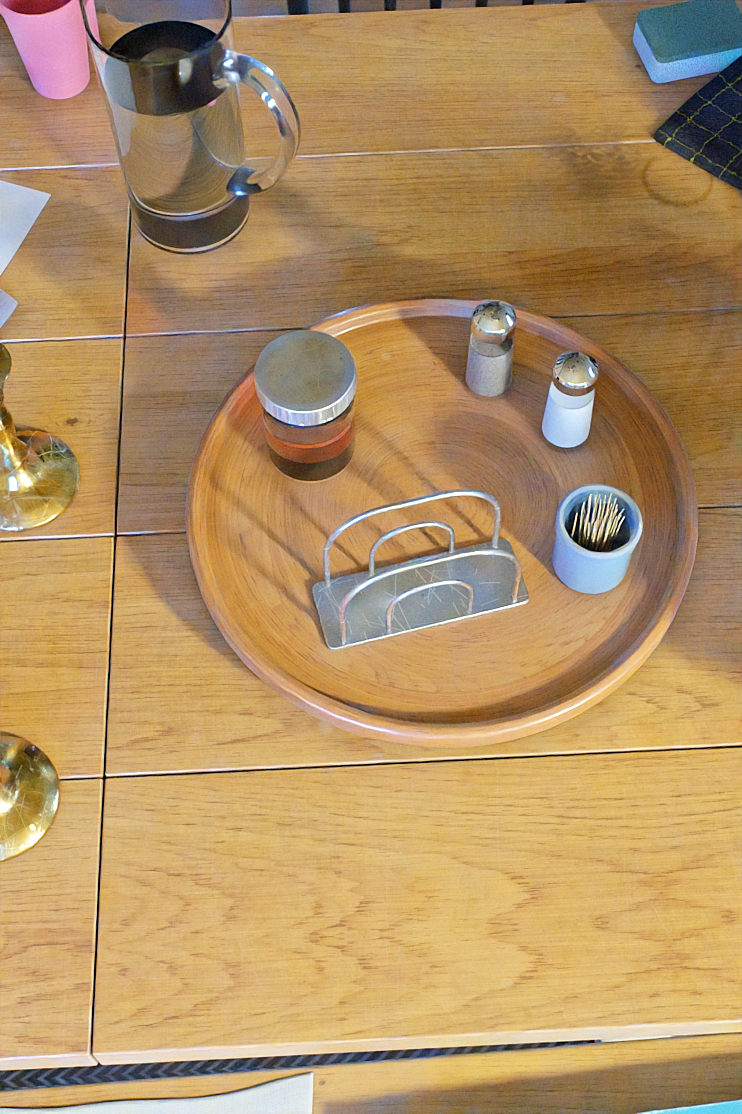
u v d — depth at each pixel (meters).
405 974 0.957
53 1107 1.203
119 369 1.200
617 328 1.214
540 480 1.100
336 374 1.028
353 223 1.274
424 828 1.006
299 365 1.032
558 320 1.219
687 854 0.994
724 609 1.085
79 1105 1.203
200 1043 0.937
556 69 1.363
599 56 1.371
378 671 1.024
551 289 1.235
